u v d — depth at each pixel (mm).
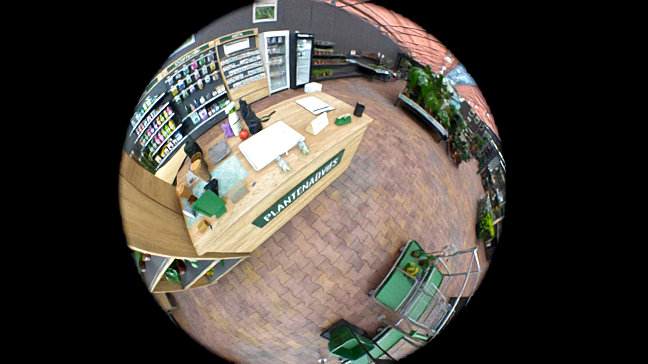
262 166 644
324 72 3349
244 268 1154
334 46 2416
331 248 1342
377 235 1421
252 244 1043
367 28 1978
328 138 796
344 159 1290
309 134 802
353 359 333
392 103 3271
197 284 661
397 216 1540
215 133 2085
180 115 1446
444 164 2212
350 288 1127
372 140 2162
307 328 854
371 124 2410
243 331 695
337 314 963
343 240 1387
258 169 636
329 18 1339
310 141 773
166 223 341
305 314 958
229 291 977
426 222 1503
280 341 702
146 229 169
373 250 1337
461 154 1929
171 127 1289
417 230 1447
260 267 1186
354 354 421
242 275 1110
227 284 1017
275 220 1045
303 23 1365
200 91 1492
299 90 2969
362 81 4057
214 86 1684
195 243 448
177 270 459
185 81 979
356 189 1686
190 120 1781
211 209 484
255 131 766
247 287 1049
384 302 868
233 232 637
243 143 721
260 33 1116
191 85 1103
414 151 2199
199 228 464
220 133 2079
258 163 677
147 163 1069
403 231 1444
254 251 1261
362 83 3884
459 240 1299
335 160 1052
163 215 342
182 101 1271
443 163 2221
